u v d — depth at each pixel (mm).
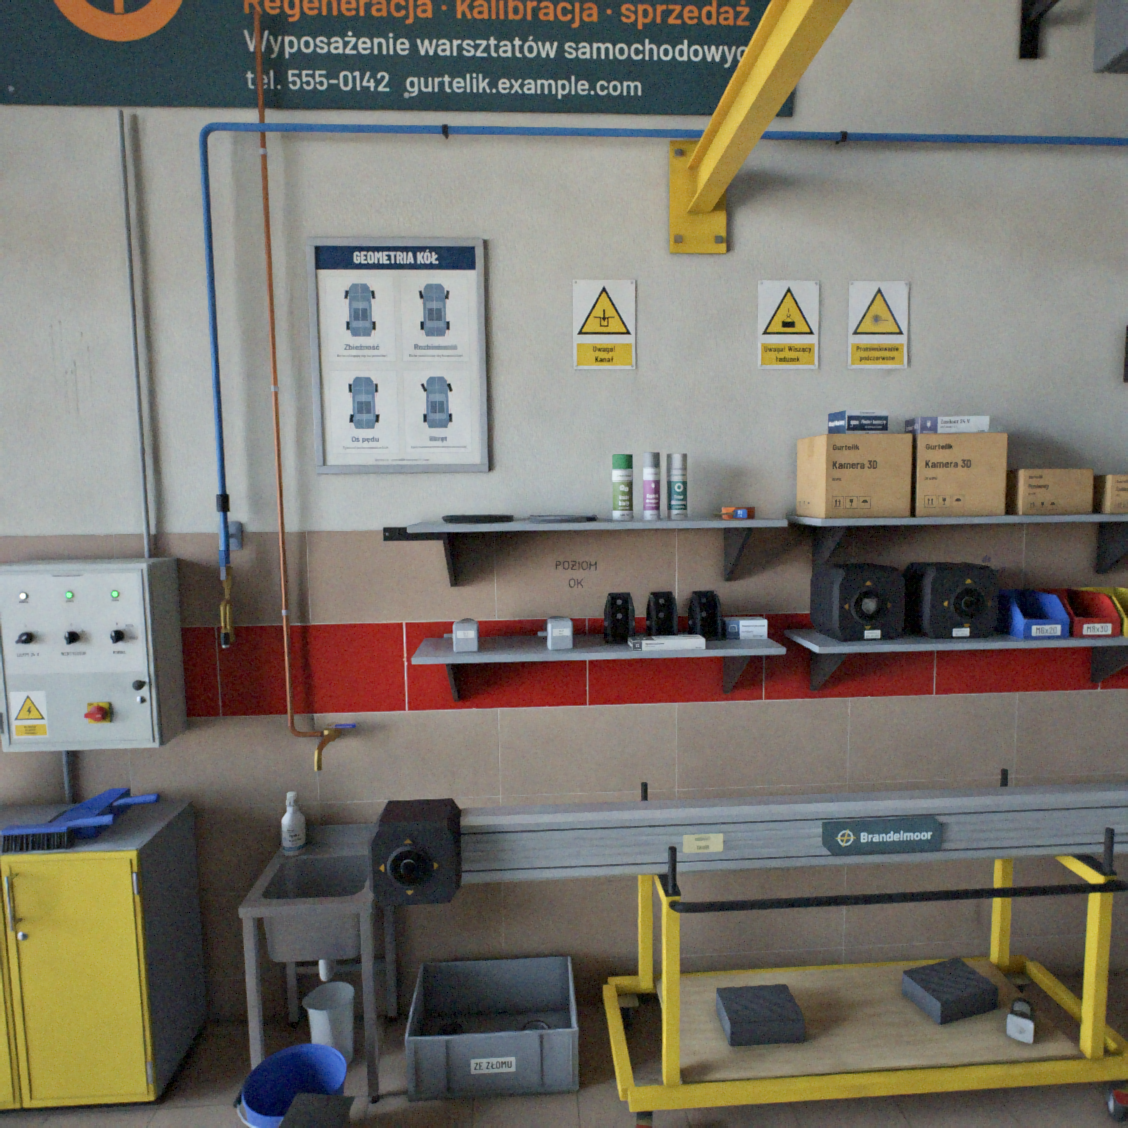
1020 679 2655
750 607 2569
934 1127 2125
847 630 2340
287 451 2430
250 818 2531
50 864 2103
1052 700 2670
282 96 2317
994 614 2366
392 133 2312
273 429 2420
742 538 2329
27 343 2350
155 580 2290
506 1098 2250
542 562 2511
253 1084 2040
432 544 2483
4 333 2343
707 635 2446
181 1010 2359
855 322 2501
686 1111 2193
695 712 2592
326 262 2376
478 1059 2242
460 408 2444
